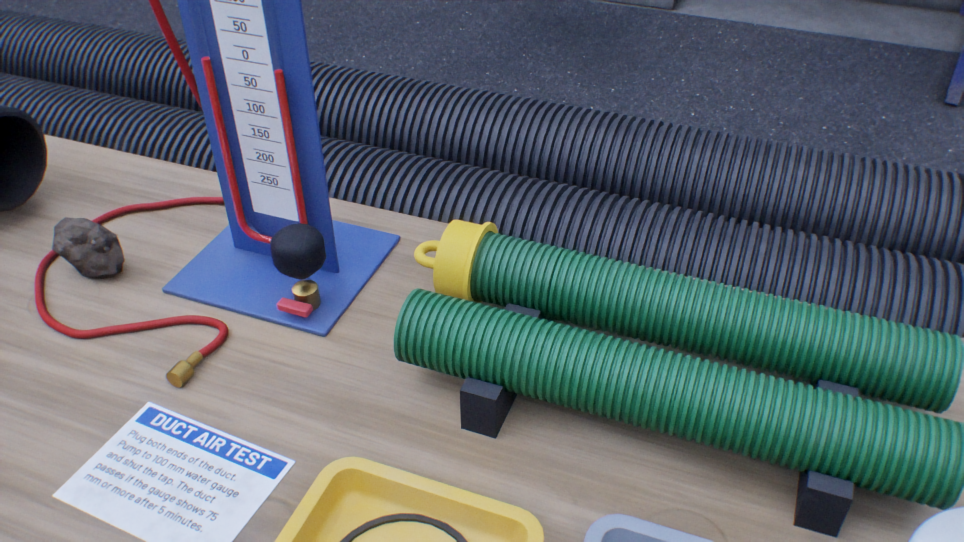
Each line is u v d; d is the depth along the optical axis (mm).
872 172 1111
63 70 1448
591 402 640
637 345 648
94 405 711
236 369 744
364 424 694
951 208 1060
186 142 1189
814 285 951
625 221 1022
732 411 606
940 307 915
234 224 850
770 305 679
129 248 881
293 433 687
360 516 620
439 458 666
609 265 720
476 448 674
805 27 3483
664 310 693
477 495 603
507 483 647
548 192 1072
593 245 1016
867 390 661
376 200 1104
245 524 619
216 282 827
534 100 1267
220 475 653
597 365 635
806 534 610
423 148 1259
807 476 602
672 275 710
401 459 666
